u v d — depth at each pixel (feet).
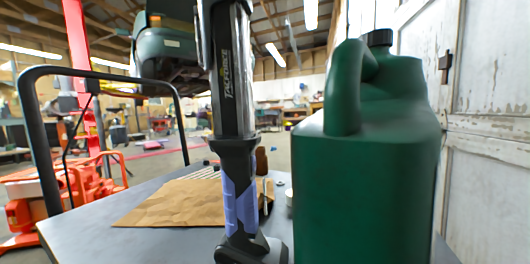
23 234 3.483
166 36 5.981
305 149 0.460
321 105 9.962
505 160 1.497
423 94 0.541
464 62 1.936
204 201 1.182
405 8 3.073
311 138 0.440
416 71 0.562
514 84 1.457
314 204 0.458
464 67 1.937
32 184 3.423
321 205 0.443
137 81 1.844
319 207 0.448
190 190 1.368
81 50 8.432
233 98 0.556
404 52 3.204
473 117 1.792
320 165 0.431
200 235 0.879
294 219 0.549
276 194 1.267
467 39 1.894
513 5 1.456
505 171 1.536
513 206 1.477
